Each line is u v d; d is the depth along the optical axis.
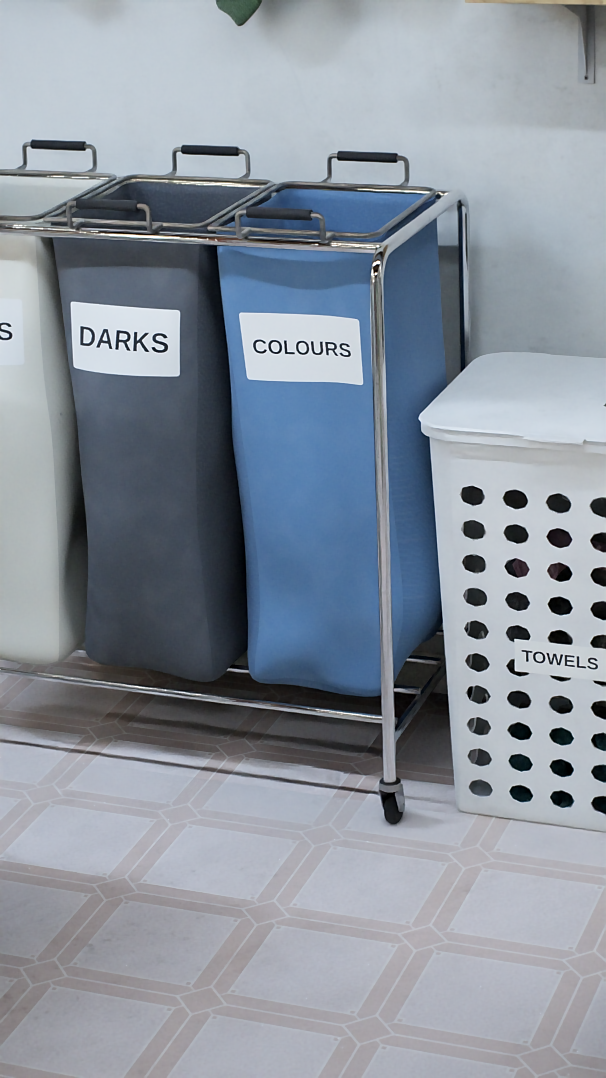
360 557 3.170
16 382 3.239
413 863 3.129
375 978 2.860
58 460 3.293
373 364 2.974
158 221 3.399
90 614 3.352
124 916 3.026
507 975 2.855
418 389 3.118
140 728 3.559
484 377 3.193
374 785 3.350
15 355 3.227
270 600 3.260
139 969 2.901
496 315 3.378
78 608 3.433
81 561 3.445
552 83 3.222
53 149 3.456
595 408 3.044
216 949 2.940
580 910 2.995
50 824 3.275
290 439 3.134
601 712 3.545
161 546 3.239
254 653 3.297
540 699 3.134
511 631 3.190
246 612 3.418
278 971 2.885
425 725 3.530
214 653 3.312
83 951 2.947
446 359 3.432
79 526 3.435
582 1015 2.764
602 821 3.179
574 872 3.089
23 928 3.007
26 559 3.346
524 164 3.279
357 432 3.112
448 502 3.061
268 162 3.419
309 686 3.307
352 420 3.108
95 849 3.201
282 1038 2.744
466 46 3.247
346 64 3.320
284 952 2.926
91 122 3.500
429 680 3.352
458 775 3.233
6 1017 2.809
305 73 3.348
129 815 3.292
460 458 3.026
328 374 3.095
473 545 3.073
